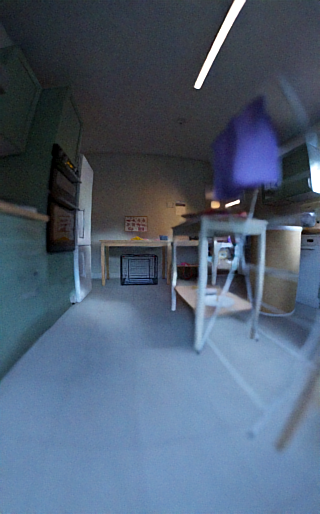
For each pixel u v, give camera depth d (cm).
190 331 127.8
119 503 18.2
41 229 102.7
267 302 148.8
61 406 50.8
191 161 336.1
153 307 181.0
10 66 52.6
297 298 174.9
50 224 110.1
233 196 75.9
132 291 241.5
